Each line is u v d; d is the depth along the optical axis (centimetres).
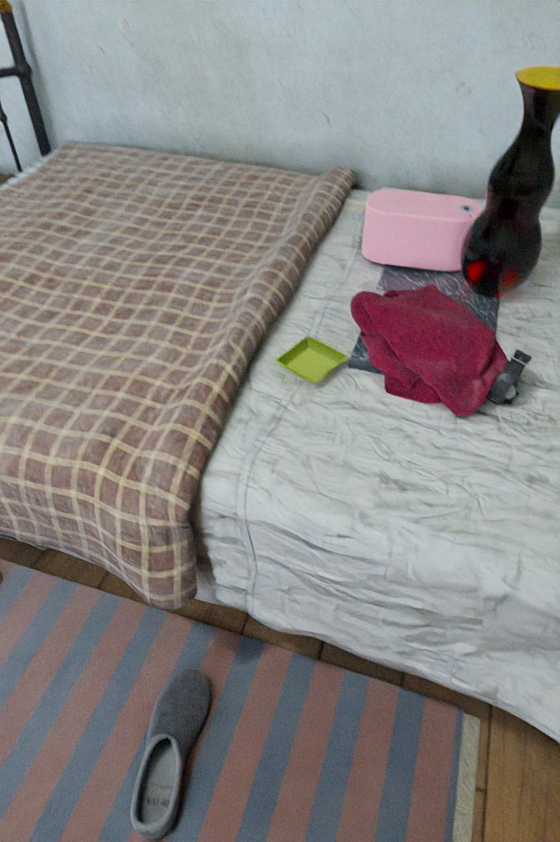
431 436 87.5
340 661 121.4
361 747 109.9
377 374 97.2
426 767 107.7
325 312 109.2
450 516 77.6
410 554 75.7
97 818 102.7
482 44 127.5
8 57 163.2
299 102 147.0
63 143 175.9
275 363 99.6
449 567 74.6
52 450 85.5
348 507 79.0
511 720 113.5
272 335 104.9
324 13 132.6
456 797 104.8
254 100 150.1
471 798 104.7
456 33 127.6
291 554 83.9
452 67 132.0
